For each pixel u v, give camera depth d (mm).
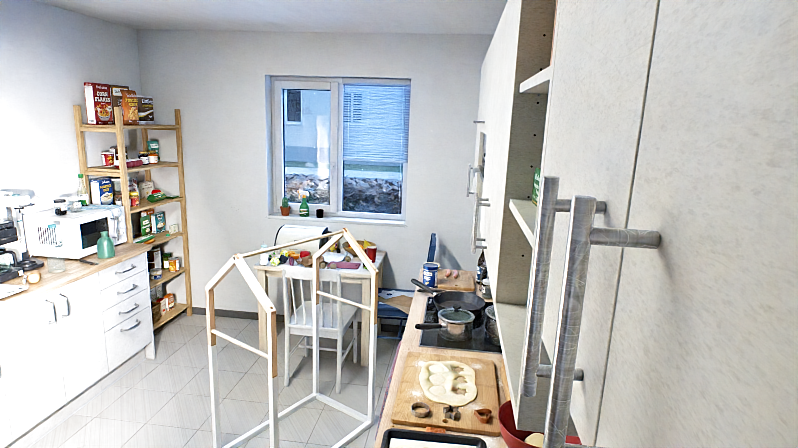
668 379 223
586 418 345
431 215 3986
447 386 1686
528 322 358
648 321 250
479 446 1401
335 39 3790
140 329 3453
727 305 180
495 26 3320
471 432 1468
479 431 1463
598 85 368
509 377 761
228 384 3341
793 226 148
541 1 931
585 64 412
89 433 2789
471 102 3753
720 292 185
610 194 324
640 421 252
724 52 193
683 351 211
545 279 346
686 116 222
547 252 342
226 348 3849
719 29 198
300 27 3623
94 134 3602
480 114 2473
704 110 206
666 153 241
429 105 3801
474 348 2010
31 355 2556
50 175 3234
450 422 1494
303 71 3876
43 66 3127
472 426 1479
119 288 3206
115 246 3360
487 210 1503
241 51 3909
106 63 3677
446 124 3814
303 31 3792
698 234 204
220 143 4099
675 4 241
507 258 1047
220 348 3846
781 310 151
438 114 3806
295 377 3461
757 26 172
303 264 3560
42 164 3166
